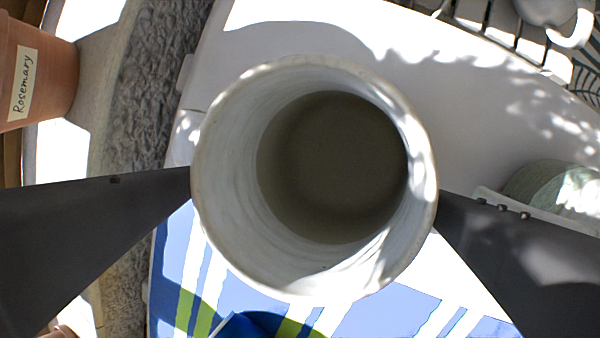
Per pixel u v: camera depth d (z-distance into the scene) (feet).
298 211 0.555
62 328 1.006
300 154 0.656
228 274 0.801
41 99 0.550
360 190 0.629
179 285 0.879
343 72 0.248
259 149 0.453
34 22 0.737
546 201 0.356
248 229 0.366
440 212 0.267
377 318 0.679
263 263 0.328
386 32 0.583
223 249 0.307
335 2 0.605
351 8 0.597
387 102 0.250
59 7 0.711
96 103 0.658
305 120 0.630
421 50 0.566
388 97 0.233
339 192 0.644
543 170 0.419
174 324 0.930
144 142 1.024
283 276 0.317
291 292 0.292
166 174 0.255
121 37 0.629
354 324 0.701
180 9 0.878
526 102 0.502
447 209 0.252
